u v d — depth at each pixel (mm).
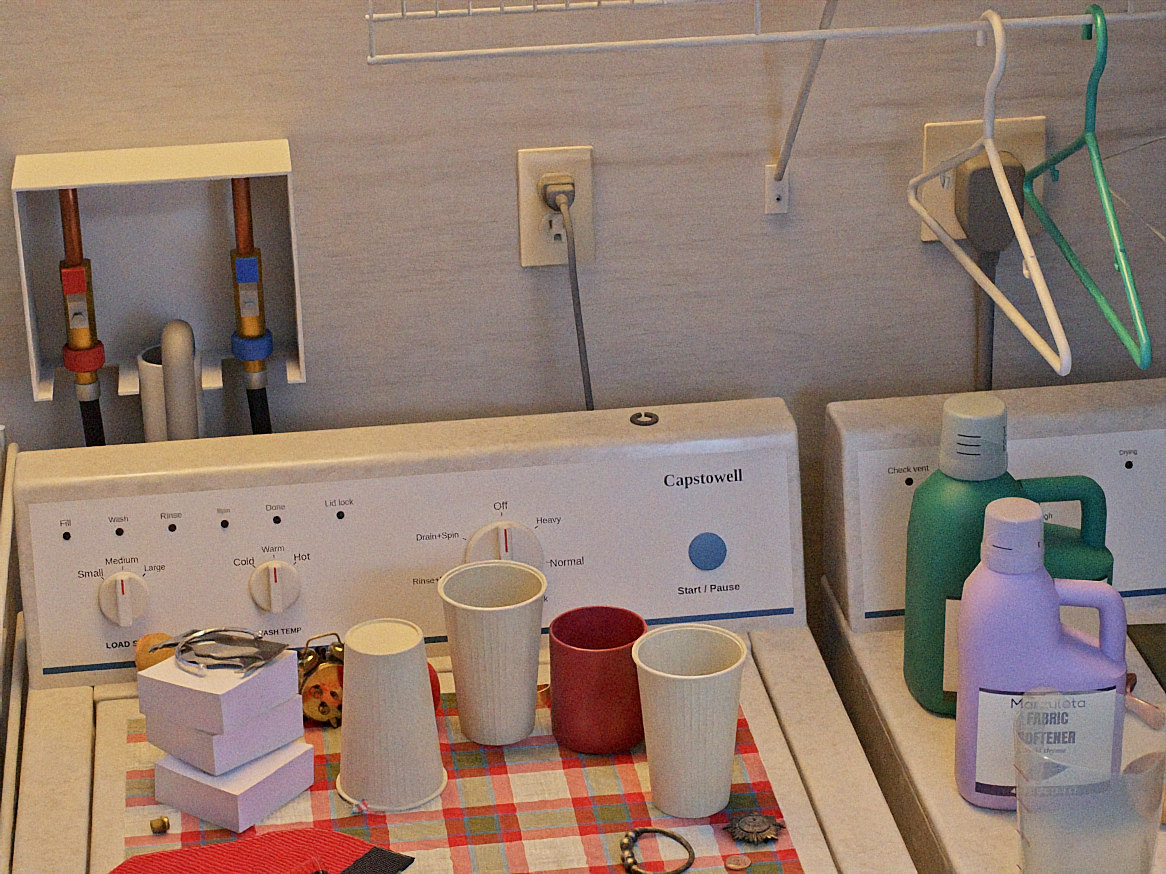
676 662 2297
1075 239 2725
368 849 2238
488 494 2521
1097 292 2357
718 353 2722
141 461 2505
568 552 2536
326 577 2513
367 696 2269
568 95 2600
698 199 2657
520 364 2700
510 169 2621
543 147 2617
